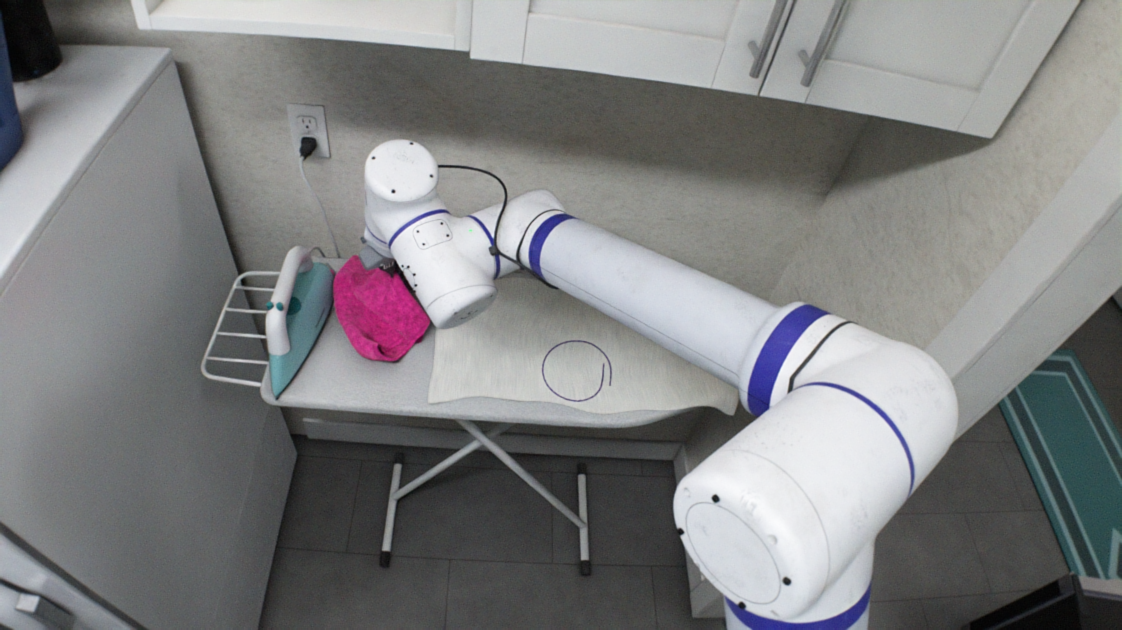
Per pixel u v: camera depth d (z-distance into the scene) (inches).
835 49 28.22
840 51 28.29
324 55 40.79
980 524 83.36
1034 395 100.68
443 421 76.35
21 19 30.81
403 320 45.94
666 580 73.30
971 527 82.89
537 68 42.08
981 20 26.78
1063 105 27.51
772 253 55.70
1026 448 92.99
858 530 17.48
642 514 78.39
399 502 74.90
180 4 27.39
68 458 30.35
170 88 38.23
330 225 52.31
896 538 80.52
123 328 35.52
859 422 18.86
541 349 49.10
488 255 34.70
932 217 37.45
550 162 48.03
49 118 31.57
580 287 31.87
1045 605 60.51
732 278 58.09
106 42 38.83
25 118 31.34
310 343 45.40
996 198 32.06
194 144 42.71
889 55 28.37
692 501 18.88
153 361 39.51
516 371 47.45
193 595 46.66
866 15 26.90
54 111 32.01
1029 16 26.15
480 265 34.40
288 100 43.24
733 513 17.45
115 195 33.42
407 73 42.08
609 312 30.94
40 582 29.38
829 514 16.95
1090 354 110.18
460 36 28.17
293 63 41.11
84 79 34.27
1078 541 82.95
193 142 42.52
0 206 26.95
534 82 42.88
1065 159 27.42
